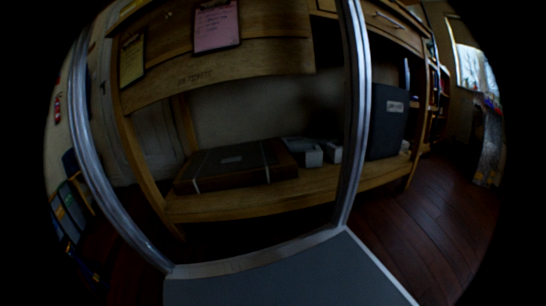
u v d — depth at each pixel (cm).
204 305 13.4
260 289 17.5
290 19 23.8
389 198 60.8
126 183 88.9
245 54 26.6
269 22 23.7
